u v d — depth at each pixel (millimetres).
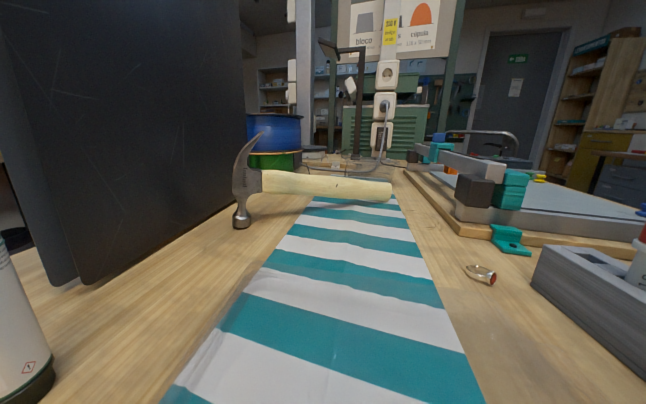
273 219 289
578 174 2362
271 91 3933
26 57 114
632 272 116
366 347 119
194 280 171
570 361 112
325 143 3880
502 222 242
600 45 2180
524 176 217
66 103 133
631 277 117
